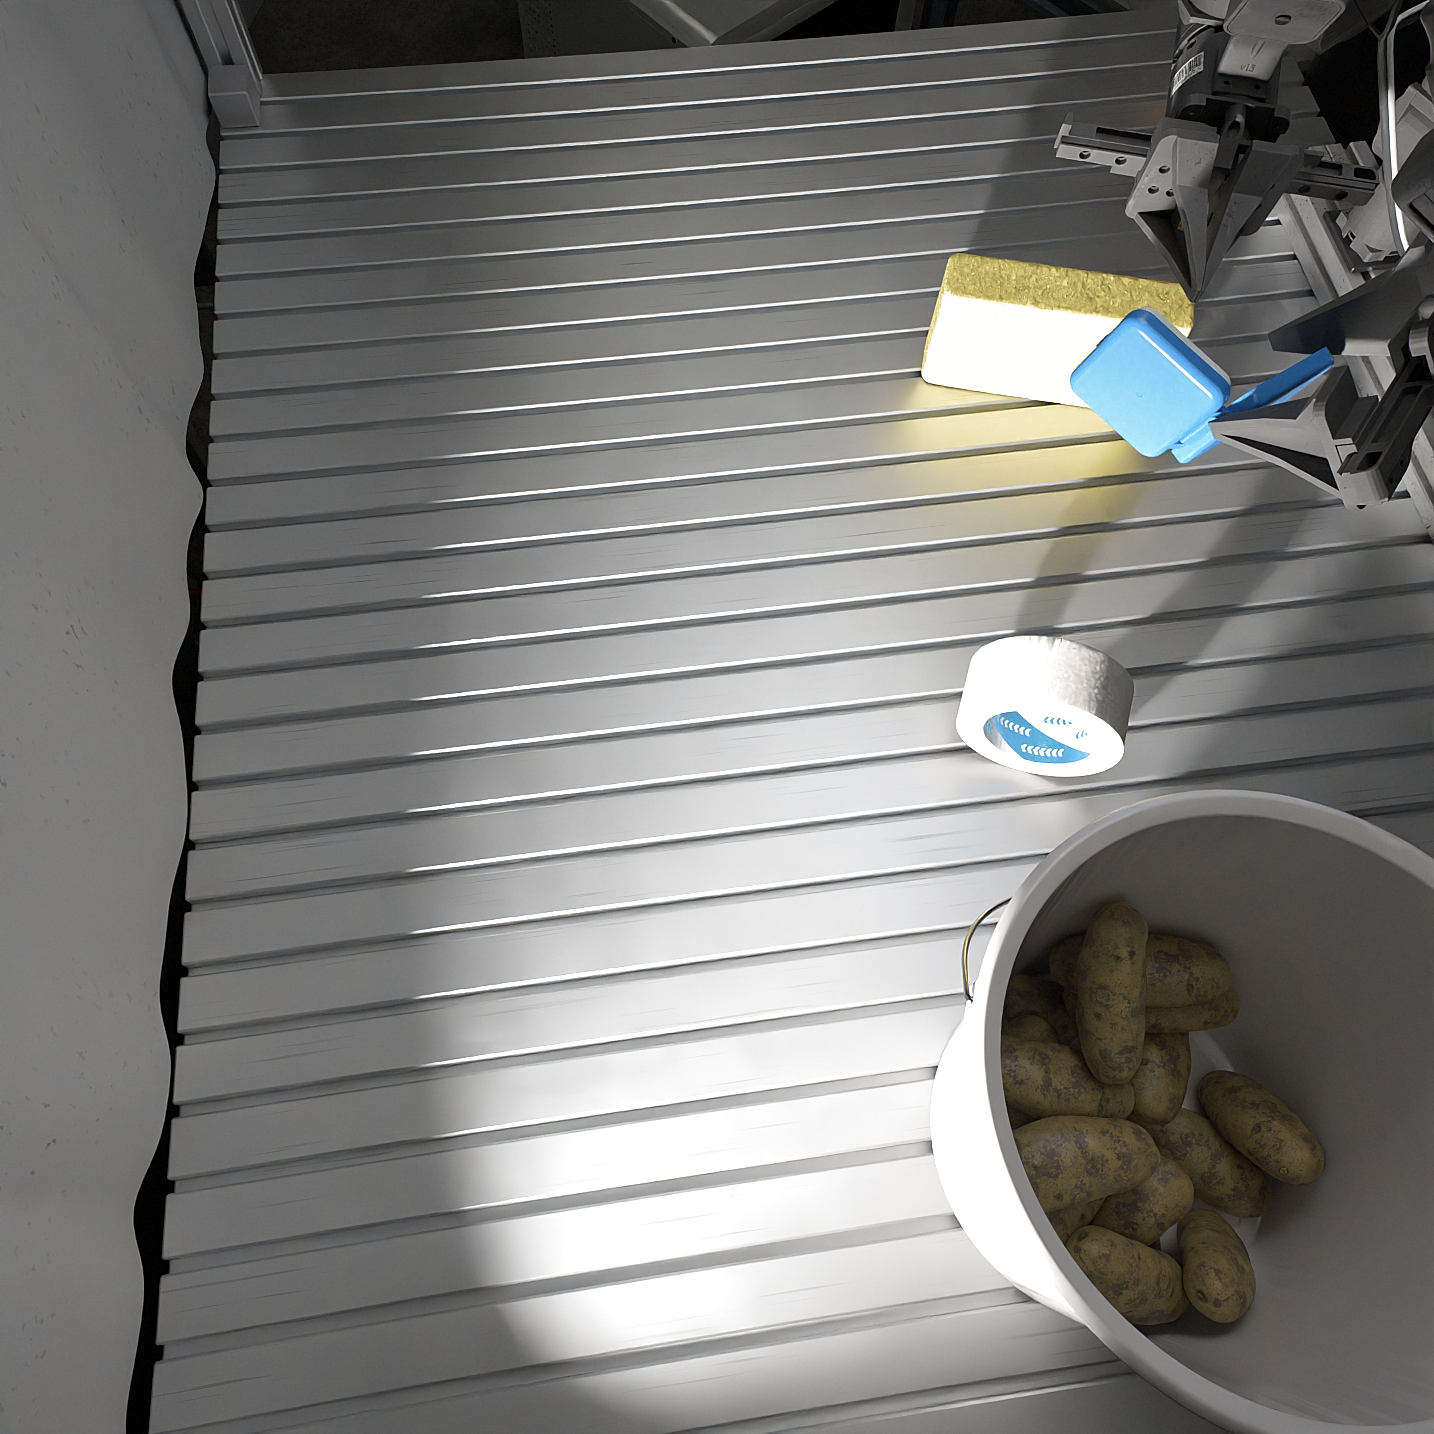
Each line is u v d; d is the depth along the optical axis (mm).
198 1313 695
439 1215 730
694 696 876
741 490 958
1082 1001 650
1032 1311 705
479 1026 768
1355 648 920
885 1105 753
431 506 950
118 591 790
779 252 1073
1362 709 884
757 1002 779
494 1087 752
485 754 864
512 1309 698
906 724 870
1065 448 984
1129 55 1197
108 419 797
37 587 672
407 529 934
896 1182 733
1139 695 885
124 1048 694
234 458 959
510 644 905
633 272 1058
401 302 1042
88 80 857
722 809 837
